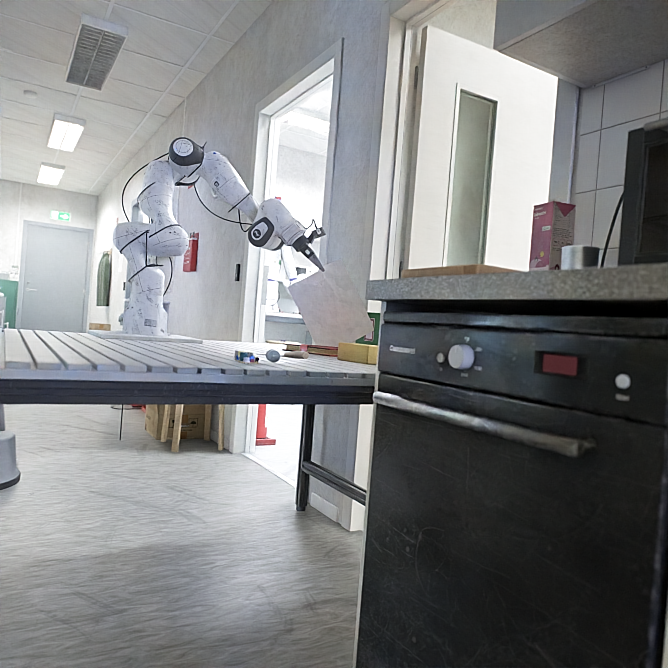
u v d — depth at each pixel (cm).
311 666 137.2
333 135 262.9
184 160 201.7
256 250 349.3
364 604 116.2
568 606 75.8
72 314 959.4
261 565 191.8
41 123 607.2
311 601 169.5
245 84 373.4
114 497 249.3
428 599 99.6
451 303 107.3
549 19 118.2
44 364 92.4
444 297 96.8
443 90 237.5
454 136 240.7
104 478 276.1
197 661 135.6
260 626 153.4
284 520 237.2
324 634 151.9
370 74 240.8
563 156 152.0
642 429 68.6
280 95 319.7
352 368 133.7
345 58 260.3
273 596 170.8
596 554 72.8
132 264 197.0
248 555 199.1
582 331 77.0
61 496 245.2
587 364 75.1
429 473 101.5
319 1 287.1
